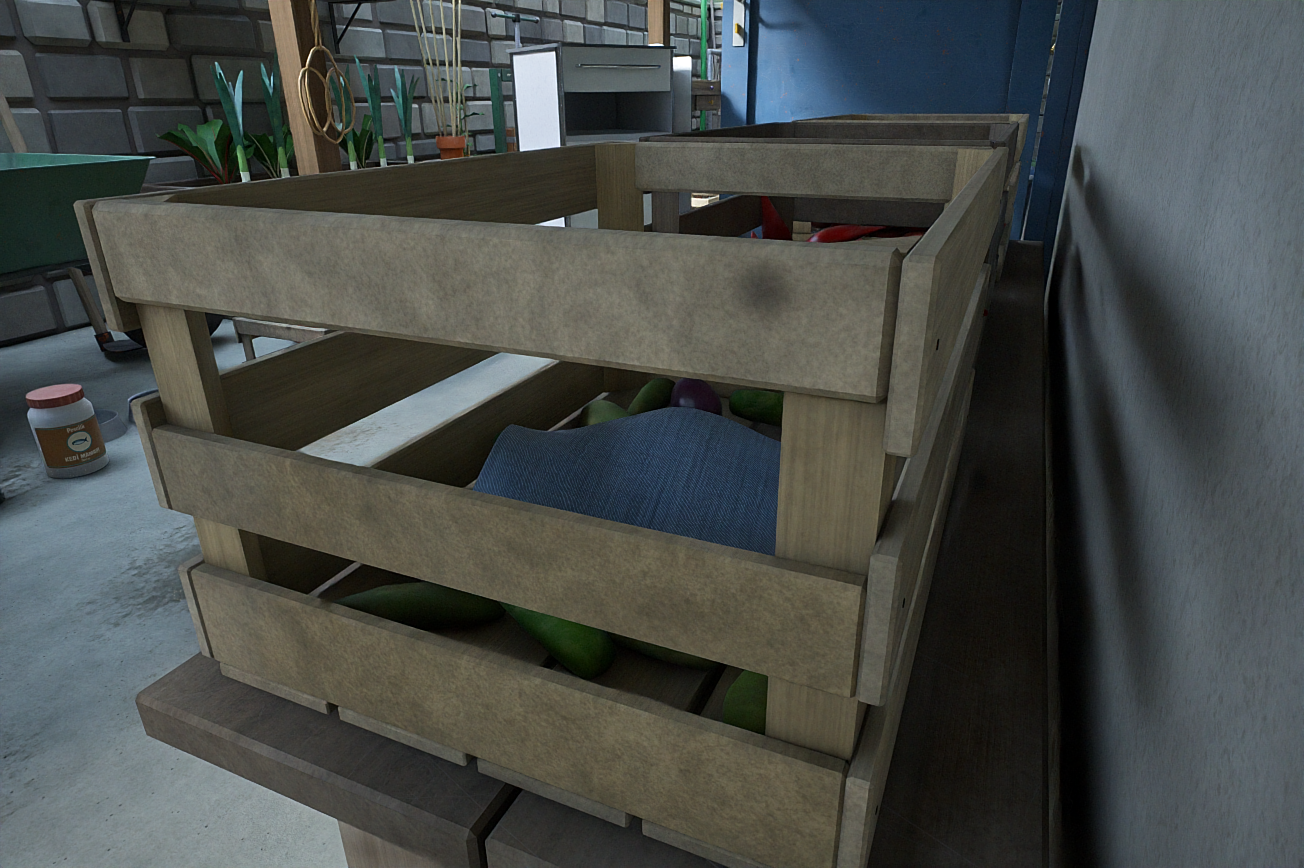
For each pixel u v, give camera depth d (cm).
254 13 314.4
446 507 28.9
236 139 270.5
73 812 87.0
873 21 259.6
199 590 37.8
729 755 27.5
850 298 20.1
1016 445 65.9
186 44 288.9
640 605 26.7
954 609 45.1
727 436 55.7
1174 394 32.8
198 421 34.6
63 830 84.9
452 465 55.2
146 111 280.4
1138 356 42.8
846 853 27.0
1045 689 39.2
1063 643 53.6
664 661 38.7
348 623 33.9
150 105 283.0
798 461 23.4
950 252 21.3
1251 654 19.8
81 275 241.8
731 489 50.8
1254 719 18.9
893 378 20.5
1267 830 17.2
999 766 34.5
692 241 21.6
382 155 331.7
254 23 315.0
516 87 278.9
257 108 318.9
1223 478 24.4
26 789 90.0
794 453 23.3
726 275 21.3
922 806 32.6
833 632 24.0
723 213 99.0
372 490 30.2
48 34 248.6
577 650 37.3
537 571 28.1
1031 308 107.7
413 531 30.1
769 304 21.1
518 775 32.9
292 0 210.1
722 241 21.3
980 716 37.3
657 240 22.0
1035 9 238.8
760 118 285.3
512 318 24.7
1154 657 29.1
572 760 31.1
